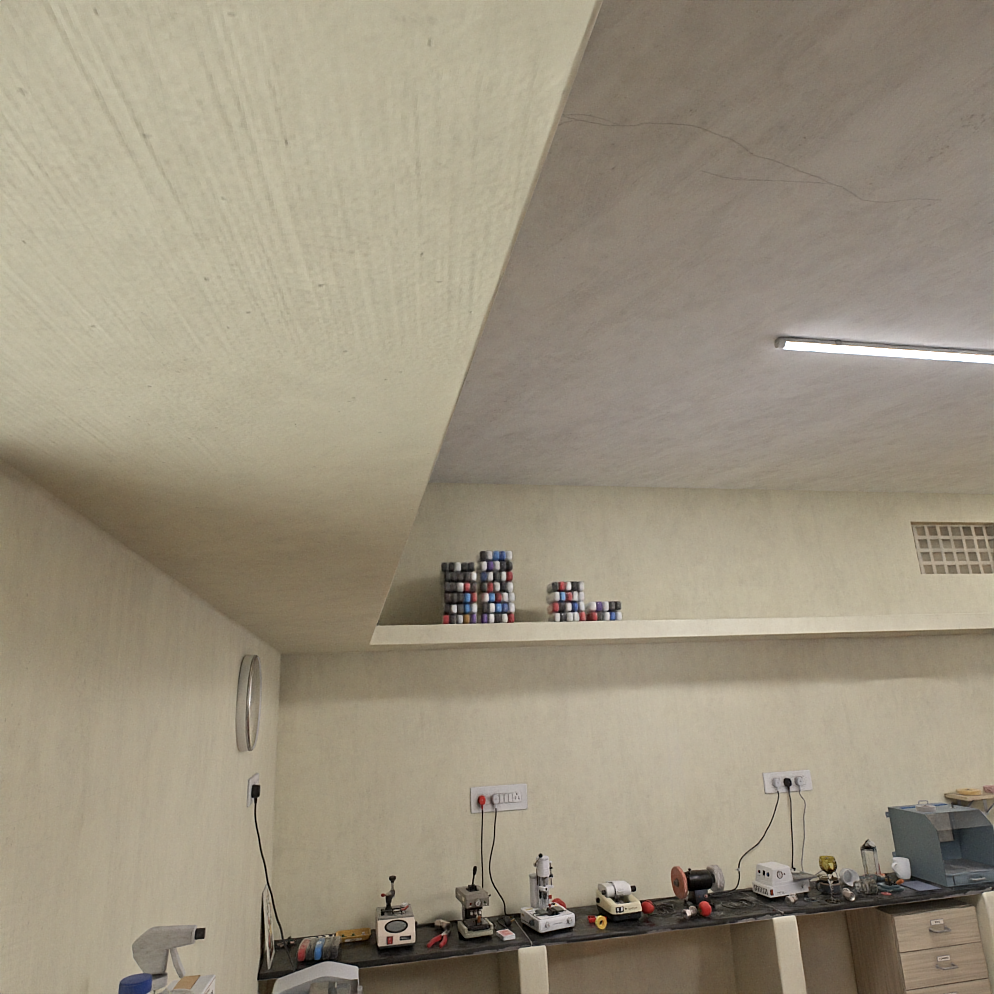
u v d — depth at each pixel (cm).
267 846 315.7
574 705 384.7
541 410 305.9
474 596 350.0
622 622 360.2
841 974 375.4
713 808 385.2
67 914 90.3
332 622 228.1
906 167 169.1
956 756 423.7
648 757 385.4
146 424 62.8
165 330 47.3
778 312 233.1
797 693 413.5
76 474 75.2
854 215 185.9
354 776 352.6
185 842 155.5
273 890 332.1
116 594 107.2
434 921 342.5
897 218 187.8
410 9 25.9
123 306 44.2
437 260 40.9
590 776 376.3
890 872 395.9
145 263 40.1
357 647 342.2
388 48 27.4
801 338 251.4
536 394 289.3
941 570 470.4
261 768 289.4
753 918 332.2
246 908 252.3
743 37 133.3
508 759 370.0
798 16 129.5
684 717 395.6
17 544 75.2
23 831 77.7
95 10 25.5
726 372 276.3
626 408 307.7
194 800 164.0
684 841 377.2
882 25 132.0
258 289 43.0
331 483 82.1
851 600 437.7
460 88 29.4
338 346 50.4
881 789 408.2
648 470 397.0
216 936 194.6
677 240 193.2
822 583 436.7
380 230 38.1
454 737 367.4
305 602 179.5
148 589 124.1
